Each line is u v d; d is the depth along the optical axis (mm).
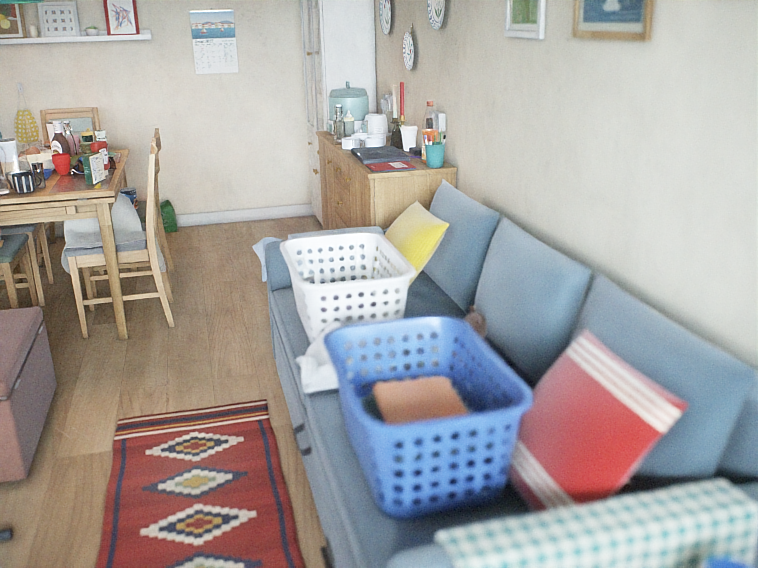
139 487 2533
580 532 1336
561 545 1310
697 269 1865
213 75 5397
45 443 2823
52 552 2243
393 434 1540
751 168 1648
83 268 4002
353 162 3661
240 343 3636
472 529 1352
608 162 2211
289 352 2562
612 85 2146
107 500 2469
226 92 5457
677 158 1895
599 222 2298
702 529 1366
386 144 4122
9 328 2846
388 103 4406
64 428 2923
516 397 1679
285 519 2352
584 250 2407
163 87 5343
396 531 1620
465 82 3263
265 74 5482
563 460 1567
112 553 2224
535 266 2179
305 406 2306
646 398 1515
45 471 2647
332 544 2005
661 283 2019
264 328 3802
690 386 1527
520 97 2744
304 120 5659
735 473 1603
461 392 2202
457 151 3455
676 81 1866
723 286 1779
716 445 1501
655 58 1938
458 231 2731
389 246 2689
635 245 2121
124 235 3787
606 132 2204
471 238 2663
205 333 3762
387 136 4346
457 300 2745
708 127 1769
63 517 2400
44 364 3008
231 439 2804
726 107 1703
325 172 4536
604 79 2184
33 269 4103
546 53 2513
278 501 2440
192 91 5399
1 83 5087
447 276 2769
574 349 1760
